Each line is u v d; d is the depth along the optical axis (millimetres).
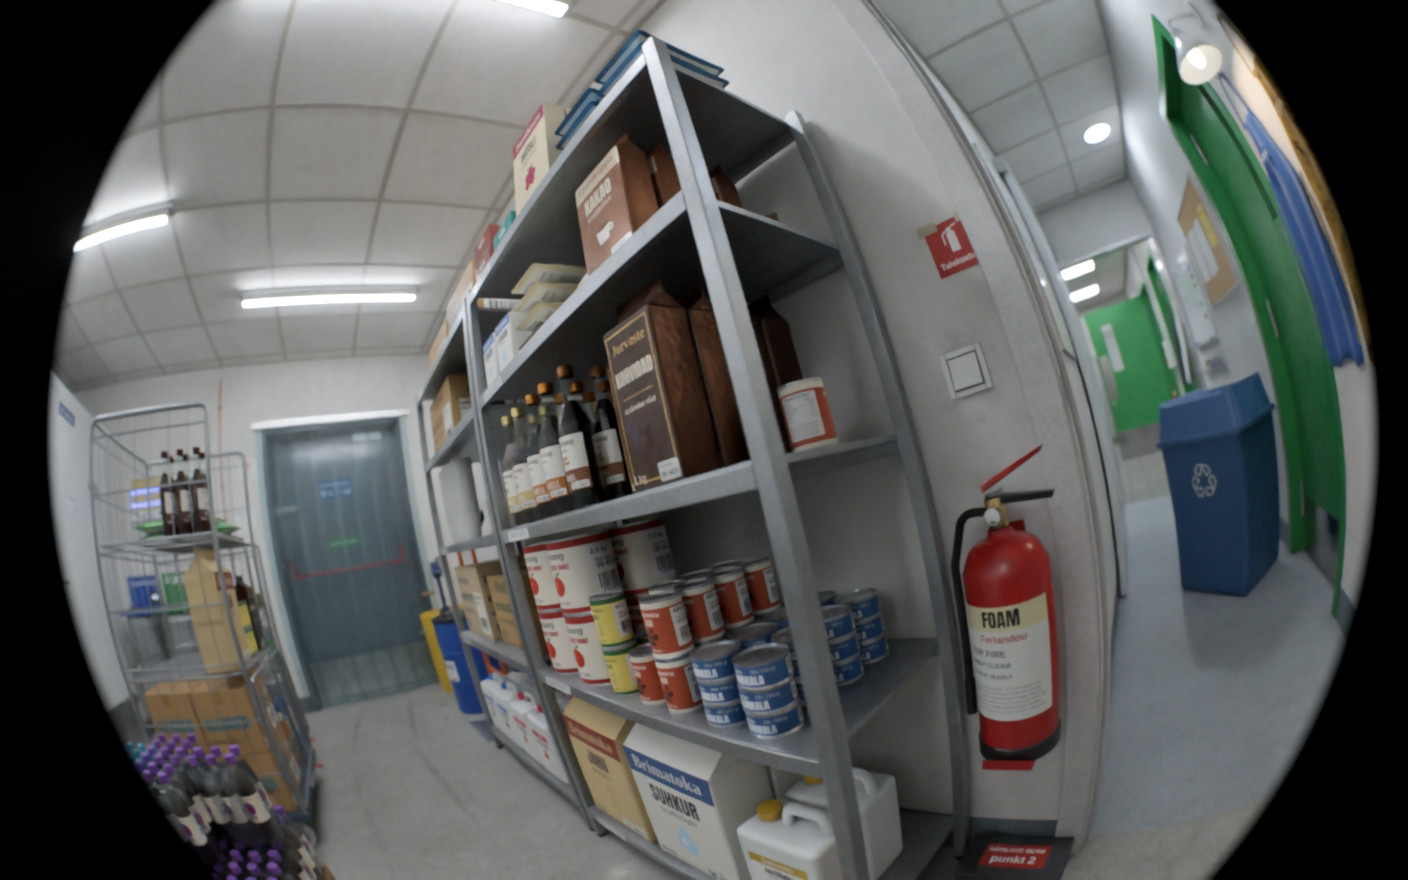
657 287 769
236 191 1168
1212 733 578
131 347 1401
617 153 764
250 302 1839
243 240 1462
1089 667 608
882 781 737
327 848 838
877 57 771
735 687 704
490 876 906
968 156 705
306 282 2061
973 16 1317
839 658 756
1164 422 1469
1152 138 1532
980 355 747
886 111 800
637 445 773
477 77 1331
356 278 2266
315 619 2653
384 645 2978
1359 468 329
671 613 800
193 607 825
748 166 1032
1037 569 587
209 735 712
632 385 768
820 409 746
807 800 752
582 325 982
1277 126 314
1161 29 637
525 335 1165
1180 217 1710
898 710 909
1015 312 689
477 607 1773
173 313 1510
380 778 1479
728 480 606
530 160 1024
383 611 3055
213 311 1766
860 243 897
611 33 1323
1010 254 679
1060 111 1941
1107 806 629
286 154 1187
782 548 553
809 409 743
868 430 934
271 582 2370
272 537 2461
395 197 1796
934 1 1261
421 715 2354
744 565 970
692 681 789
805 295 1007
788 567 549
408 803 1296
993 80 1747
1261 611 835
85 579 739
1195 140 1069
